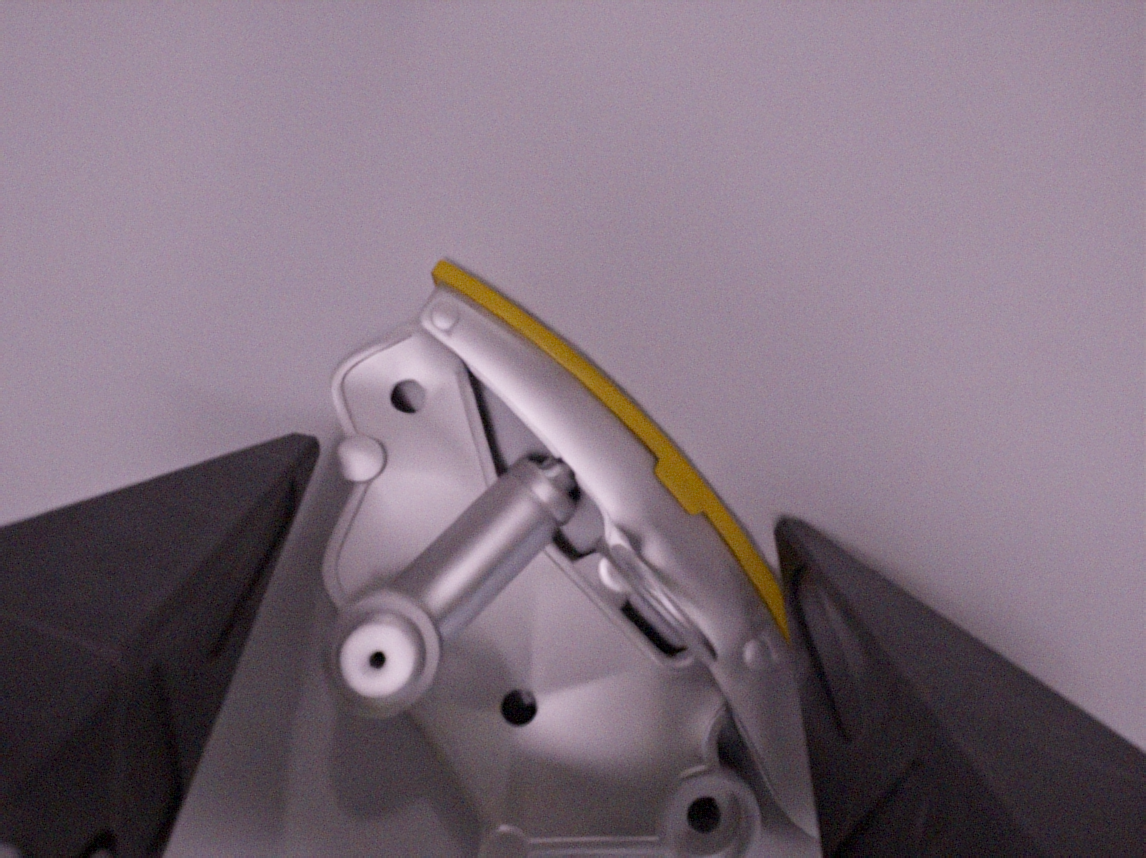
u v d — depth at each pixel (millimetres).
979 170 120
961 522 115
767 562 112
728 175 117
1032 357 118
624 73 118
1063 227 120
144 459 107
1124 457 118
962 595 114
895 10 122
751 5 120
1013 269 119
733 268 116
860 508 114
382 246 112
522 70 116
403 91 115
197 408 108
